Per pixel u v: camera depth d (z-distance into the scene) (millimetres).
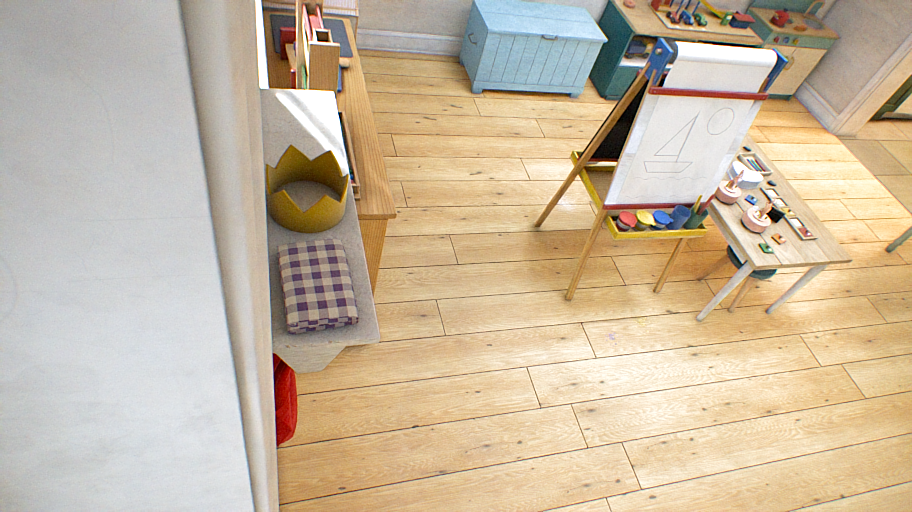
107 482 384
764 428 2522
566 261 2891
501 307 2606
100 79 171
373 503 1944
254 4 221
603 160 2587
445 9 3632
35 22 155
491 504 2034
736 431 2477
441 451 2113
